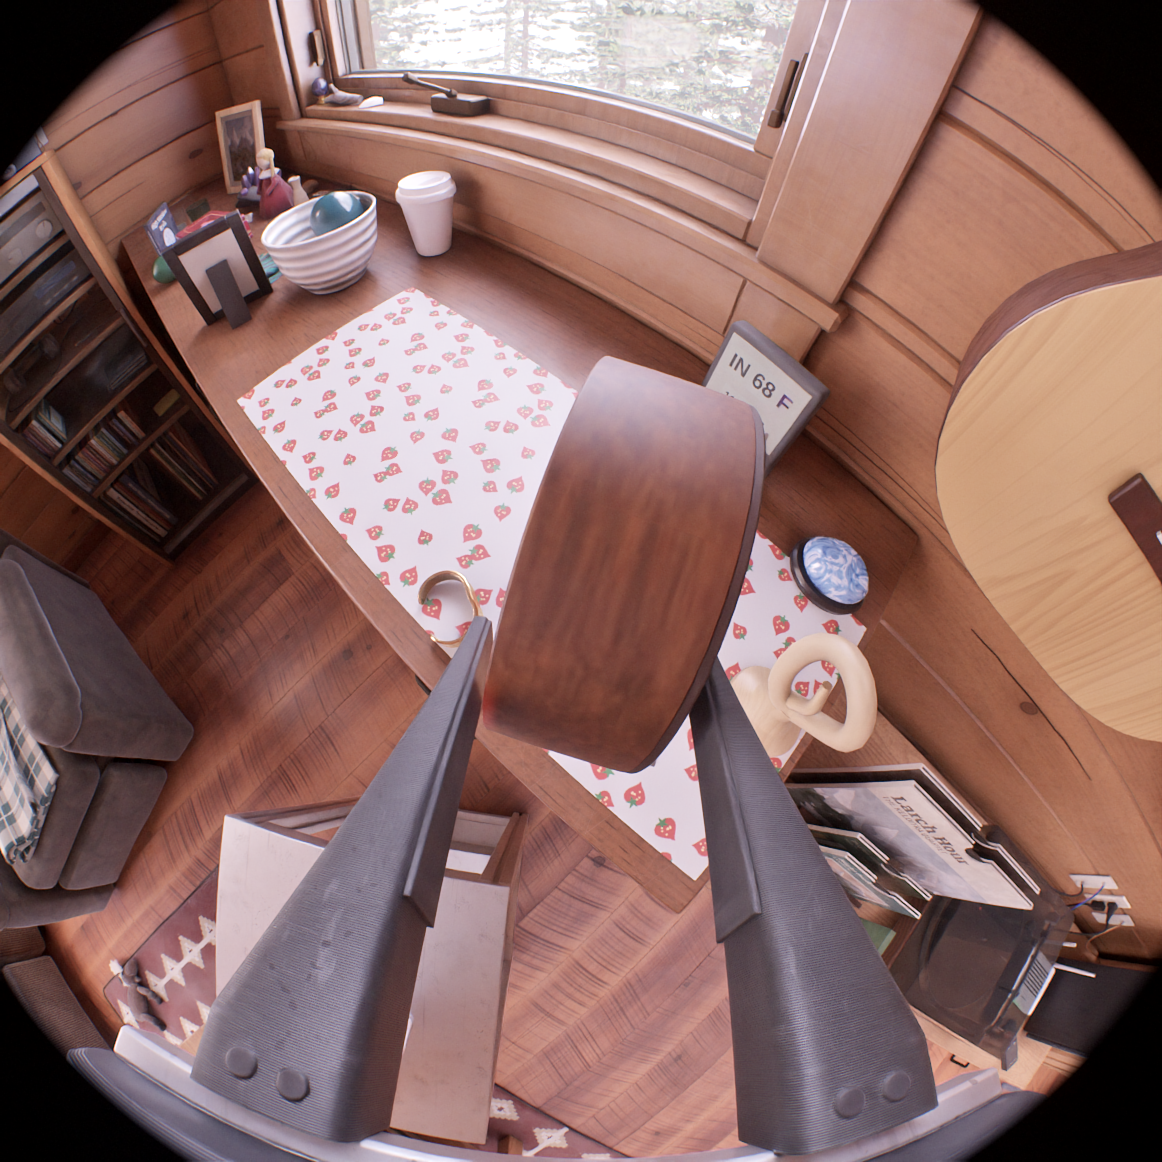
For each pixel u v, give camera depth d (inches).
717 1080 32.67
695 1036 35.41
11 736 22.88
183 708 44.78
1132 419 4.99
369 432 18.12
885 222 10.61
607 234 18.48
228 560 52.75
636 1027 35.91
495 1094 30.94
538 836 44.16
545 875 42.58
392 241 24.51
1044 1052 14.67
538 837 44.12
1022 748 19.89
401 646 14.93
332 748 45.60
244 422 18.13
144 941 31.51
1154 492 5.10
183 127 24.70
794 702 12.22
